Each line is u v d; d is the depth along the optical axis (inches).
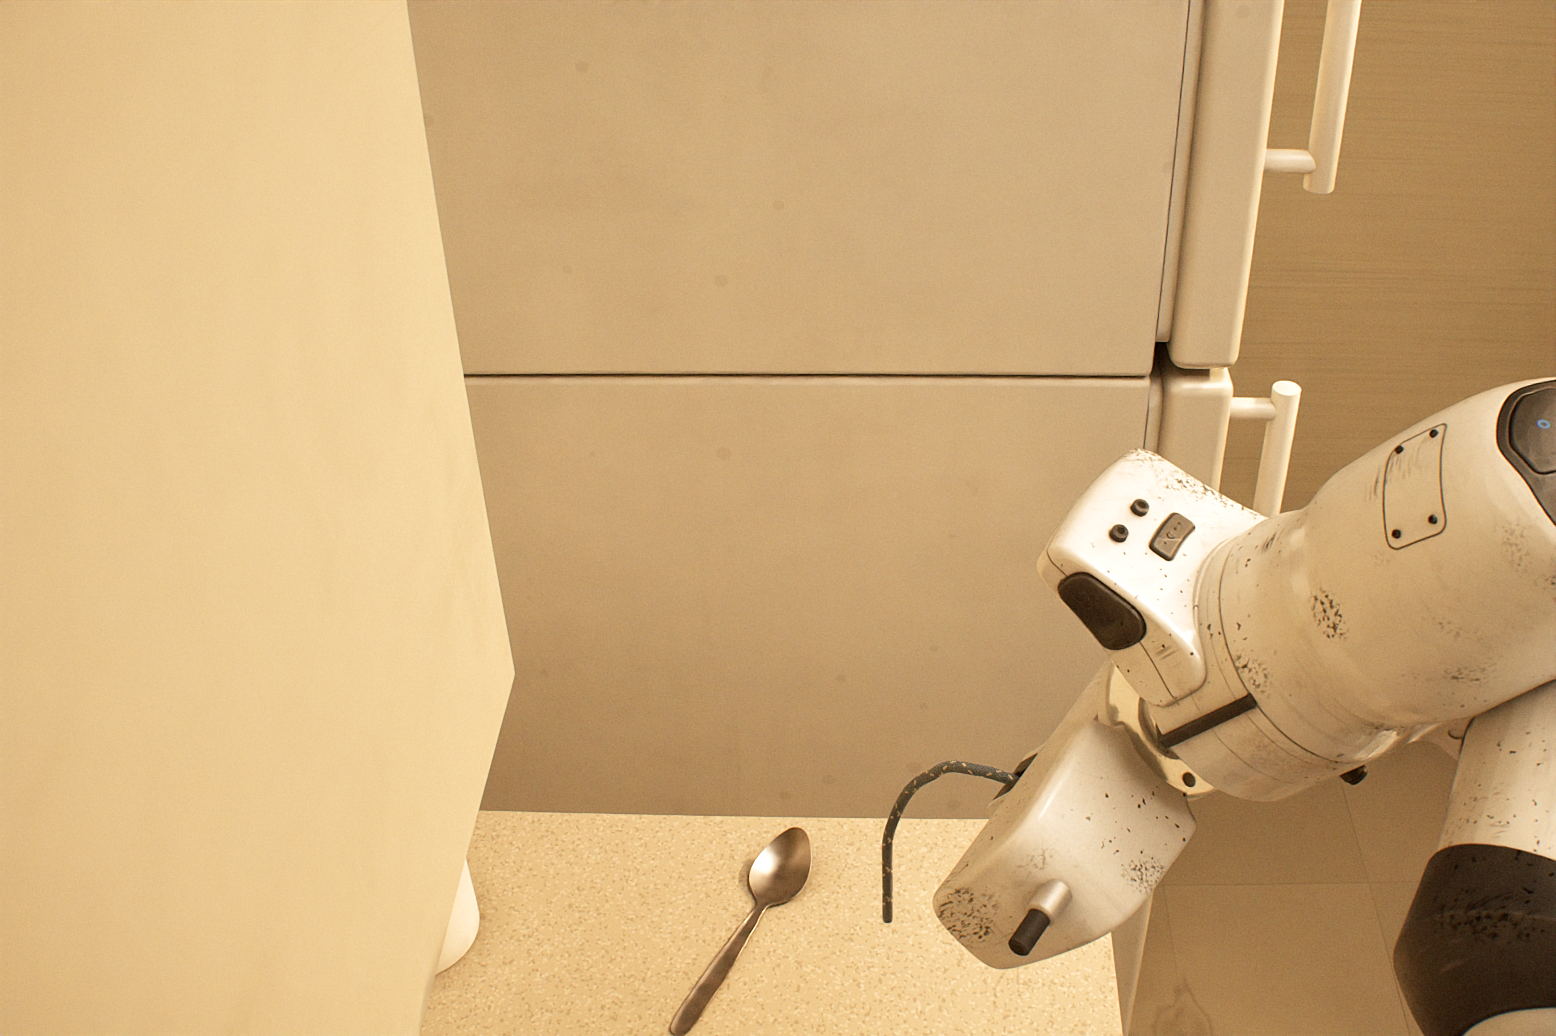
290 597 14.97
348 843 16.57
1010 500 49.48
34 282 10.11
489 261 45.15
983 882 21.93
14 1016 9.71
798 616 52.43
